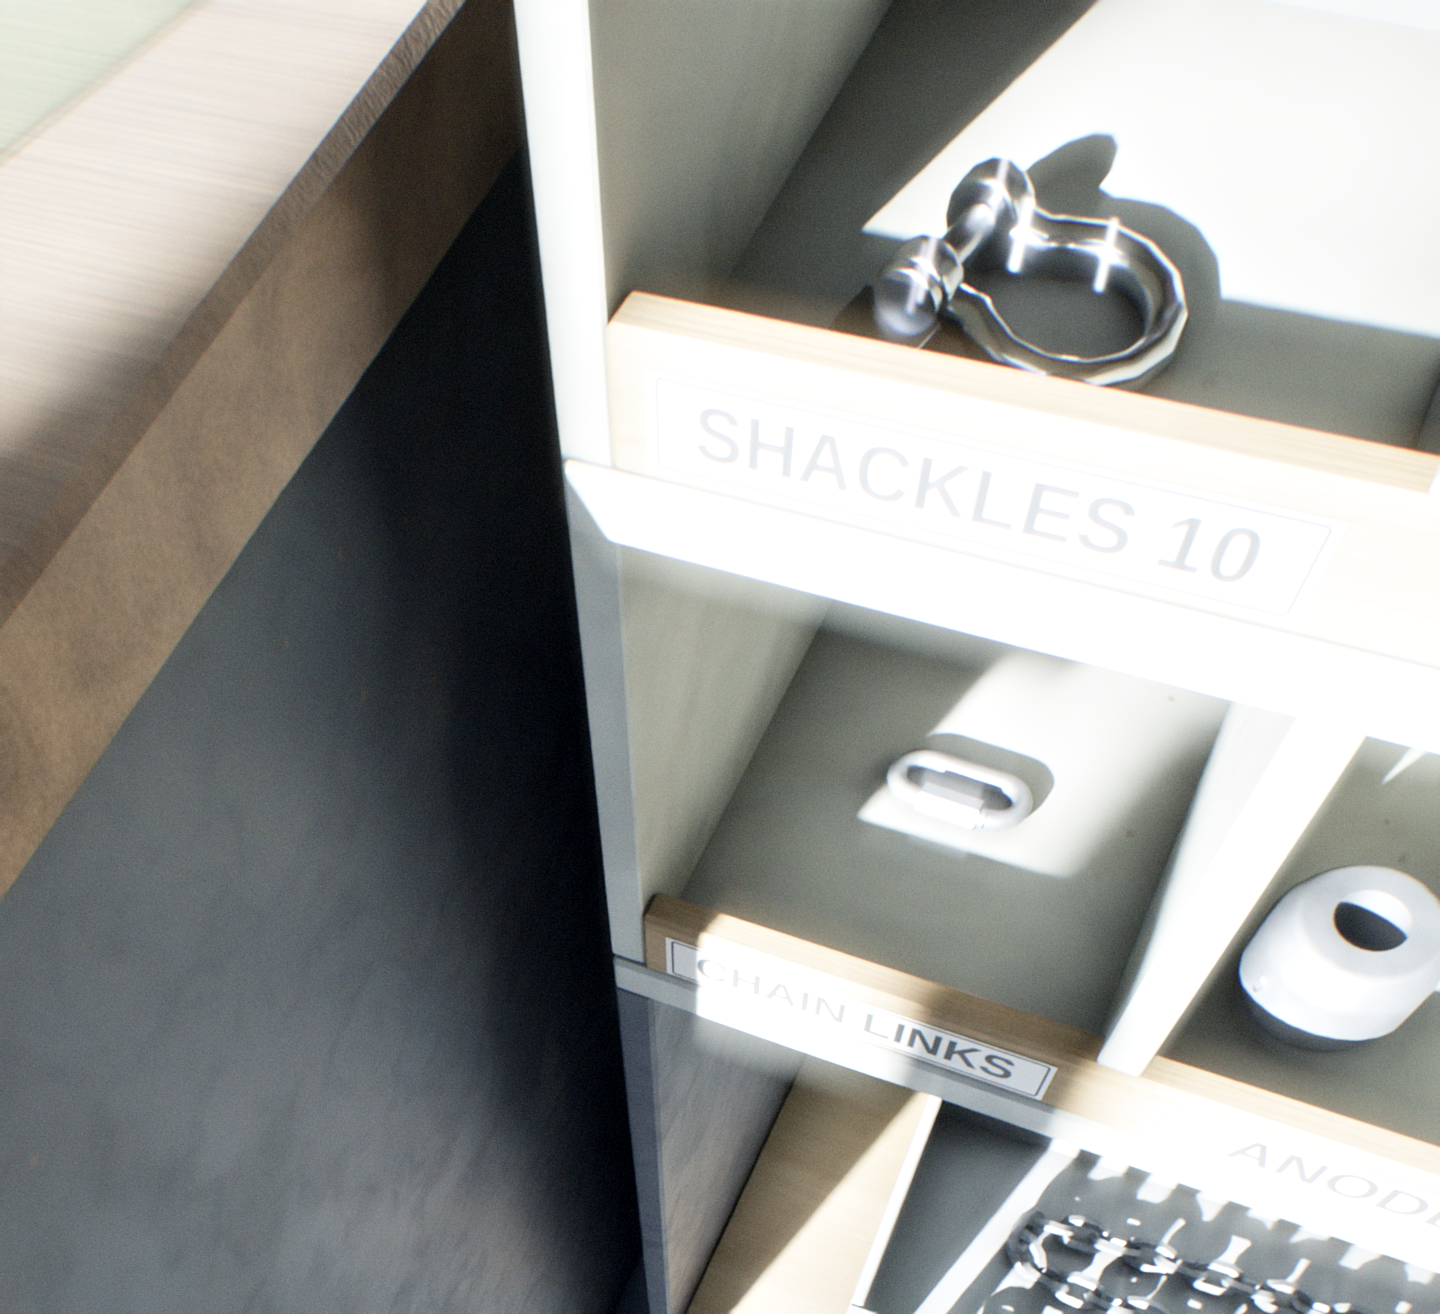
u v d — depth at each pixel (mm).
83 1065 331
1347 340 304
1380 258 312
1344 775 512
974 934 506
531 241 372
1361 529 252
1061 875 511
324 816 390
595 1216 920
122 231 265
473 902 515
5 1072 305
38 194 272
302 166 266
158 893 332
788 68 320
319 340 285
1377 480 245
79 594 250
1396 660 273
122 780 303
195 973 360
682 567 385
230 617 316
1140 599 286
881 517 294
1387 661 273
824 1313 979
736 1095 824
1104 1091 454
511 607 448
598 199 263
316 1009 431
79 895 305
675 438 299
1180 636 287
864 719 547
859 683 553
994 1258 970
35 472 244
